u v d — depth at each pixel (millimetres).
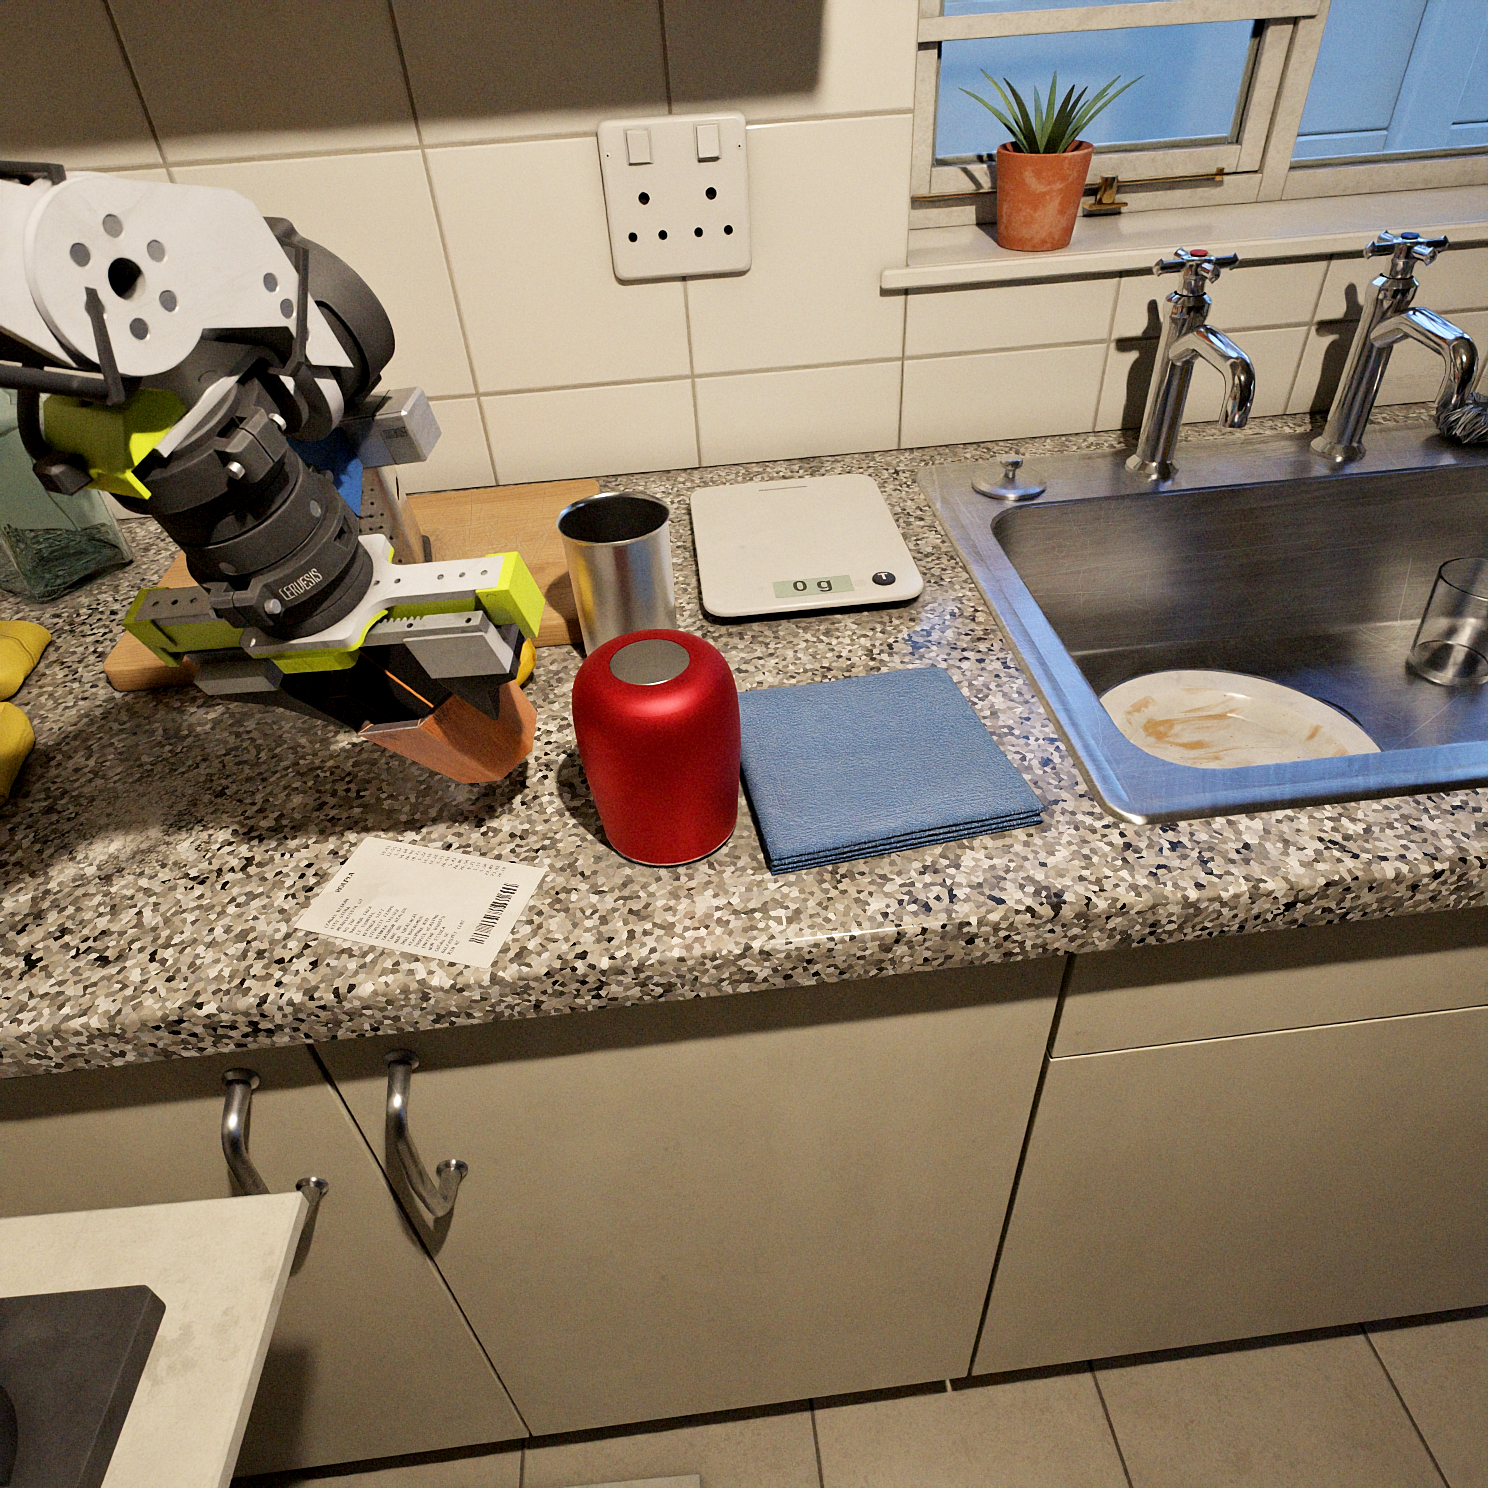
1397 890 536
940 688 659
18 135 755
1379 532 928
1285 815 564
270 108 761
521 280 855
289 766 644
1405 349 978
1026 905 522
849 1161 714
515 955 513
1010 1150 729
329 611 408
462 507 885
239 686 461
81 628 795
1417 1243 919
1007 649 708
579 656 728
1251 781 584
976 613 747
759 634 739
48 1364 376
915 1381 1008
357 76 754
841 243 863
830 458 982
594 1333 854
